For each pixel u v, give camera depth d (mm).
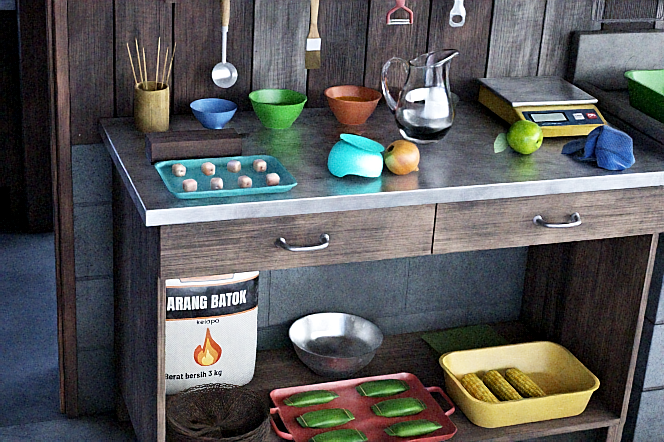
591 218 2678
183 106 2859
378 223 2495
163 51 2790
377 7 2927
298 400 2914
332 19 2901
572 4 3109
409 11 2891
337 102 2823
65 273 2919
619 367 2963
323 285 3187
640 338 2994
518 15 3067
